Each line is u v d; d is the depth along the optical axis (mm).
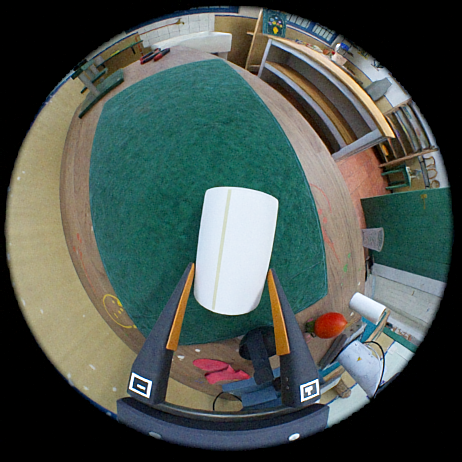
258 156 163
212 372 176
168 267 161
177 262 162
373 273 1245
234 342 178
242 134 161
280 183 167
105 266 152
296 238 171
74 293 118
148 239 158
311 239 173
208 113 155
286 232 170
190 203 160
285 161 166
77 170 140
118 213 153
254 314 172
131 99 137
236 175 163
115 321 160
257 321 173
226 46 284
